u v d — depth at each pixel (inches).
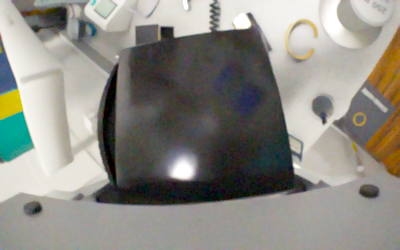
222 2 12.76
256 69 2.86
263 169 2.50
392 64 29.12
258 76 2.83
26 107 4.54
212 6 12.86
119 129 2.83
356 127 39.31
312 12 10.07
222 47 3.01
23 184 8.05
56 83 5.26
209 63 2.95
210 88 2.85
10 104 4.70
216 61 2.95
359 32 8.80
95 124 12.78
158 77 2.98
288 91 13.17
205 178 2.54
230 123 2.69
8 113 4.67
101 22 15.52
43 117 5.42
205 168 2.57
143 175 2.62
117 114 2.89
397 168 35.34
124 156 2.72
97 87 17.98
